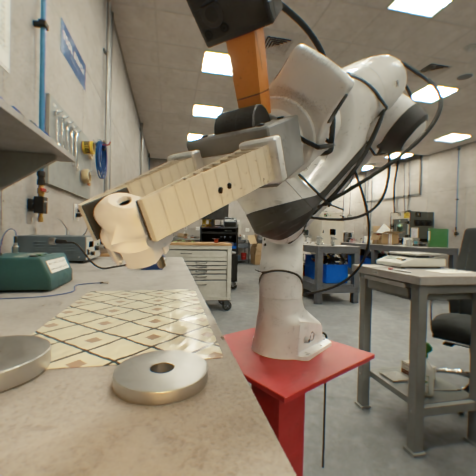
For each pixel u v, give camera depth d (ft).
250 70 0.882
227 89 17.415
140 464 0.587
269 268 2.480
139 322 1.486
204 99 18.797
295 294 2.461
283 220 1.382
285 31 12.314
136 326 1.422
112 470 0.571
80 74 7.836
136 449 0.627
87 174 7.784
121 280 2.747
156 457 0.606
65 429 0.685
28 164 3.831
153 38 12.964
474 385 5.022
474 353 5.033
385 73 1.679
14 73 4.566
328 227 34.271
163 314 1.630
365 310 5.976
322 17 11.480
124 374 0.874
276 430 2.413
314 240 35.693
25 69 4.906
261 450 0.633
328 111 0.947
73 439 0.653
